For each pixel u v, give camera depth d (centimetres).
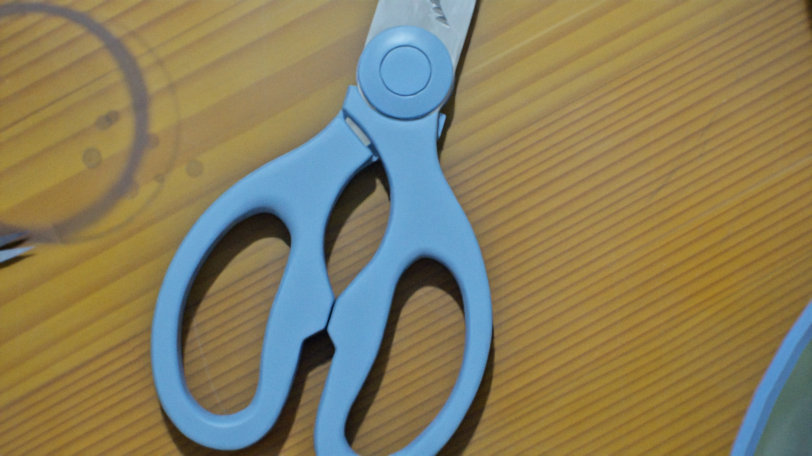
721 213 55.7
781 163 55.8
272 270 55.6
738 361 55.5
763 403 47.3
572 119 55.8
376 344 54.2
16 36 55.8
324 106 55.8
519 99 55.8
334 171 54.3
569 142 55.8
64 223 55.5
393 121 54.4
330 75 55.8
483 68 55.9
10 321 55.5
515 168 55.7
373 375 55.4
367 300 54.2
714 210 55.7
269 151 55.7
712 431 55.4
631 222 55.7
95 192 55.6
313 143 54.4
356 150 54.4
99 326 55.5
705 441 55.4
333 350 55.5
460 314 55.5
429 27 55.0
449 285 55.6
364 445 55.4
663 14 55.9
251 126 55.7
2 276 55.5
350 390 54.1
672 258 55.6
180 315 54.6
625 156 55.8
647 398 55.5
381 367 55.5
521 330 55.5
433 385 55.4
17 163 55.7
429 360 55.5
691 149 55.8
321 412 54.1
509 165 55.7
